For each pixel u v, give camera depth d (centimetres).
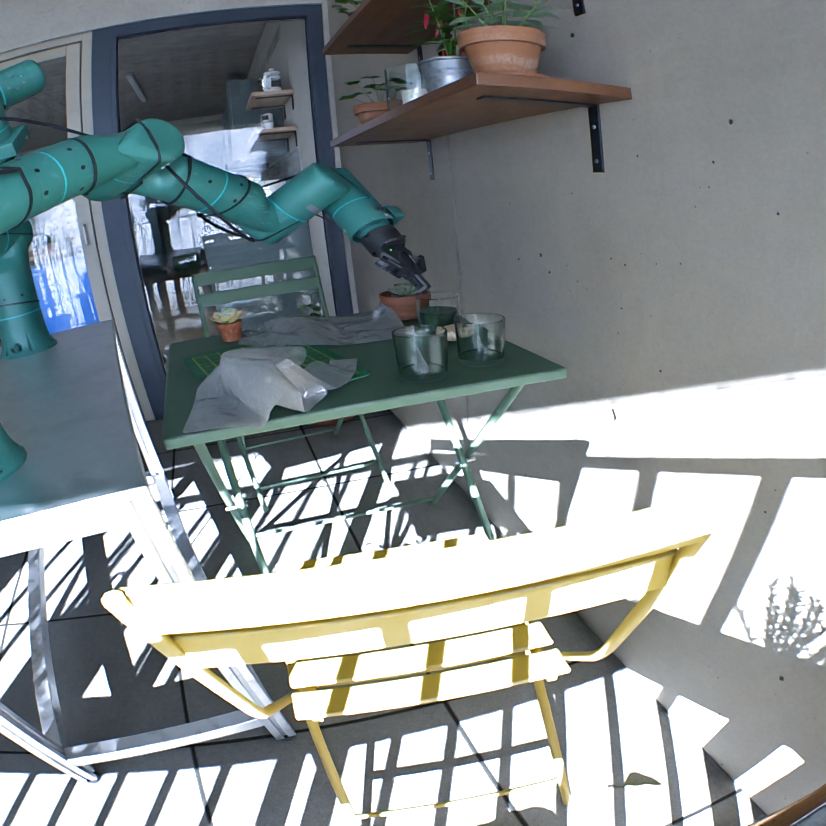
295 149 300.0
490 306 124.1
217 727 79.5
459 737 89.5
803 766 53.3
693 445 74.2
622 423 89.6
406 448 205.9
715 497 36.0
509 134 92.5
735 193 53.2
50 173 52.6
